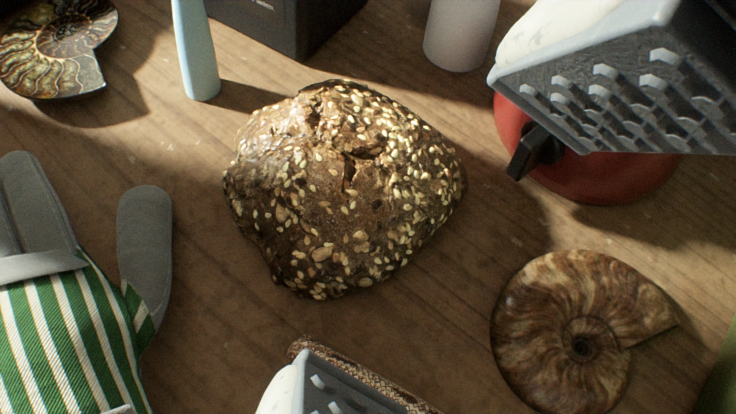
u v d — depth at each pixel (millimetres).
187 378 246
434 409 223
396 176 264
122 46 347
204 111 324
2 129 308
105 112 319
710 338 273
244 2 329
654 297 270
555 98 57
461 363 260
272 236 269
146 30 355
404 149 272
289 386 61
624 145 55
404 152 270
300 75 343
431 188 271
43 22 336
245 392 246
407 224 263
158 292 237
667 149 51
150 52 345
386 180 264
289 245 262
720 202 319
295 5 308
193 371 248
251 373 250
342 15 351
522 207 306
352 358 258
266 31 338
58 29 333
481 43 337
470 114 337
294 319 265
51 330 201
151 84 332
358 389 68
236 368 251
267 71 342
